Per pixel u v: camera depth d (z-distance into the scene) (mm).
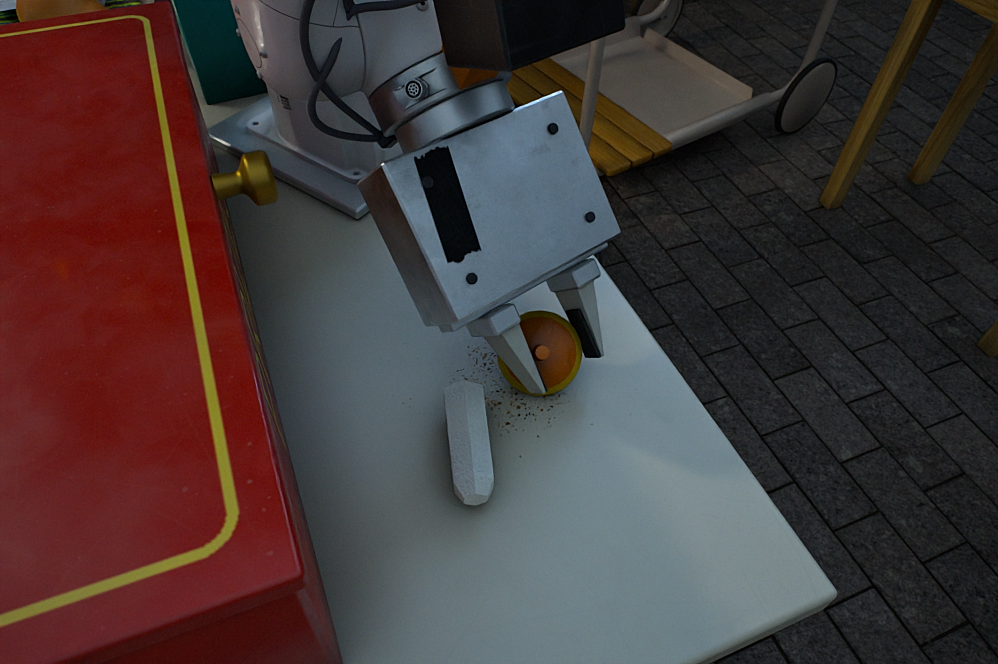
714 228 1644
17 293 298
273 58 326
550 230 382
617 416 414
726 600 343
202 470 245
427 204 349
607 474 388
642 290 1502
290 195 541
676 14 2185
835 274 1552
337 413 410
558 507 374
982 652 1025
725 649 331
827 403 1318
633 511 374
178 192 346
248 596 218
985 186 1783
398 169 342
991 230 1667
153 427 256
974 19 2429
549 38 275
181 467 246
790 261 1575
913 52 1398
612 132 1627
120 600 215
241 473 245
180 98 402
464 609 337
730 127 1928
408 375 429
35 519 231
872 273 1558
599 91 1858
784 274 1546
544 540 362
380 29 333
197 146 372
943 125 1660
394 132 379
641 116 1783
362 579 346
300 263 492
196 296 300
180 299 298
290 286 477
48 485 240
